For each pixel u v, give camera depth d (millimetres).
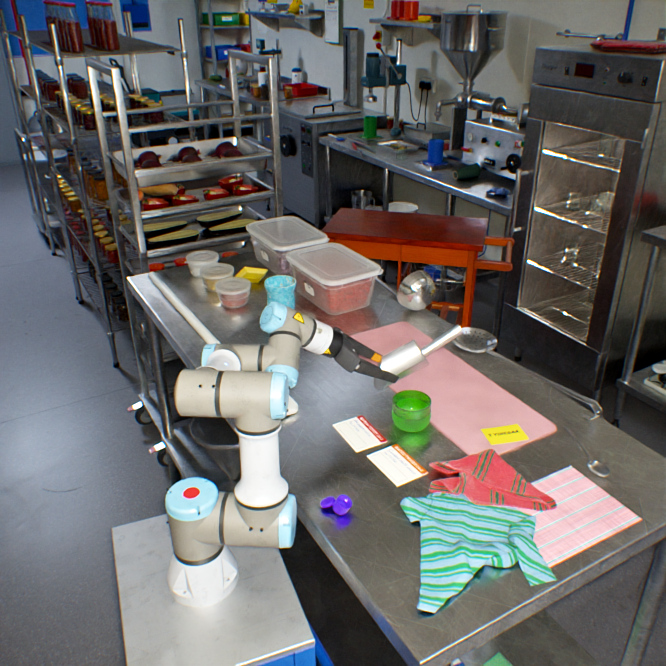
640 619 1407
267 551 1282
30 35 3764
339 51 5217
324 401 1516
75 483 2616
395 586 1054
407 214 2999
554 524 1169
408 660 966
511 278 3179
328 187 4643
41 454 2778
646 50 2458
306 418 1458
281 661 1107
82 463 2724
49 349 3567
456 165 3805
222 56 7753
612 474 1287
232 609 1165
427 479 1278
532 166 2892
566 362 2999
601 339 2792
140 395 2914
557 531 1154
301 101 5186
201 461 2310
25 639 1998
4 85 6766
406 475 1286
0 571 2229
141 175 2158
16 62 7147
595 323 2799
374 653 1649
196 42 7994
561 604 2097
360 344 1442
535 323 3111
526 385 1569
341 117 4708
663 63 2272
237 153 2390
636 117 2404
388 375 1393
